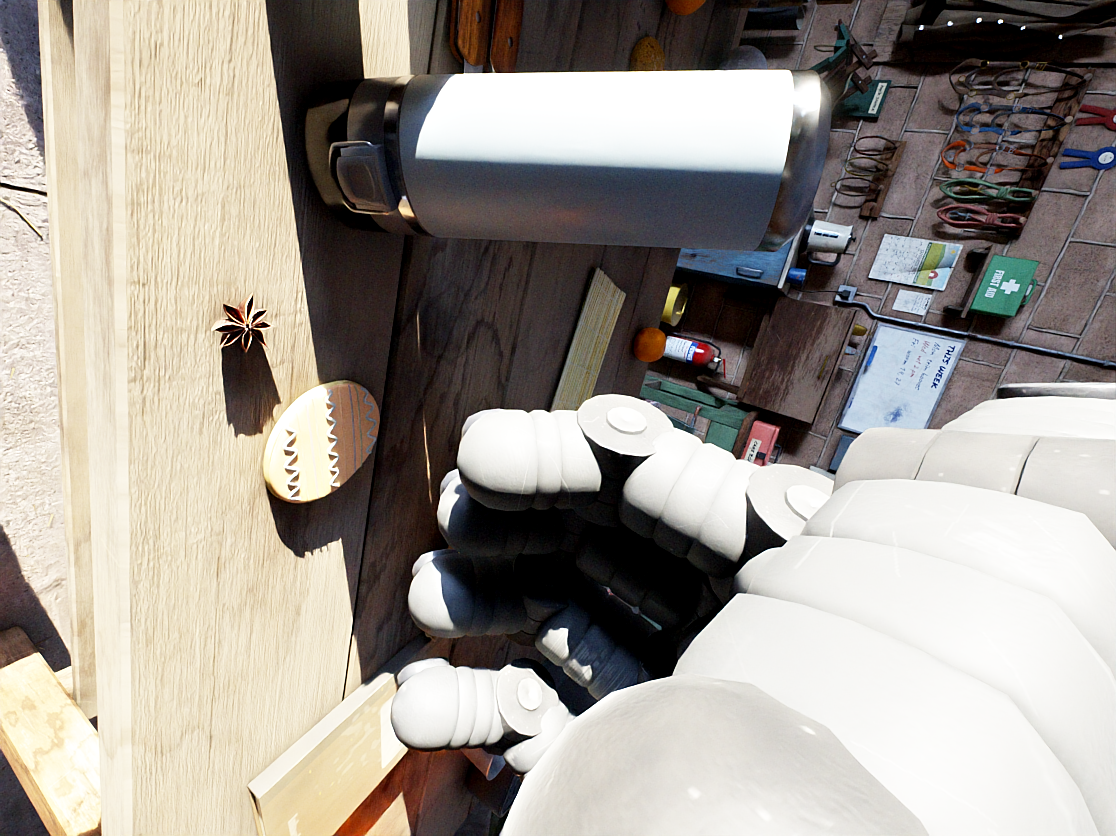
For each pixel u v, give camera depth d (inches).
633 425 2.57
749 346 113.03
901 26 90.18
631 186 8.62
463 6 11.42
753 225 8.80
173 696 11.43
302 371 11.60
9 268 27.09
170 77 7.85
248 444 11.02
